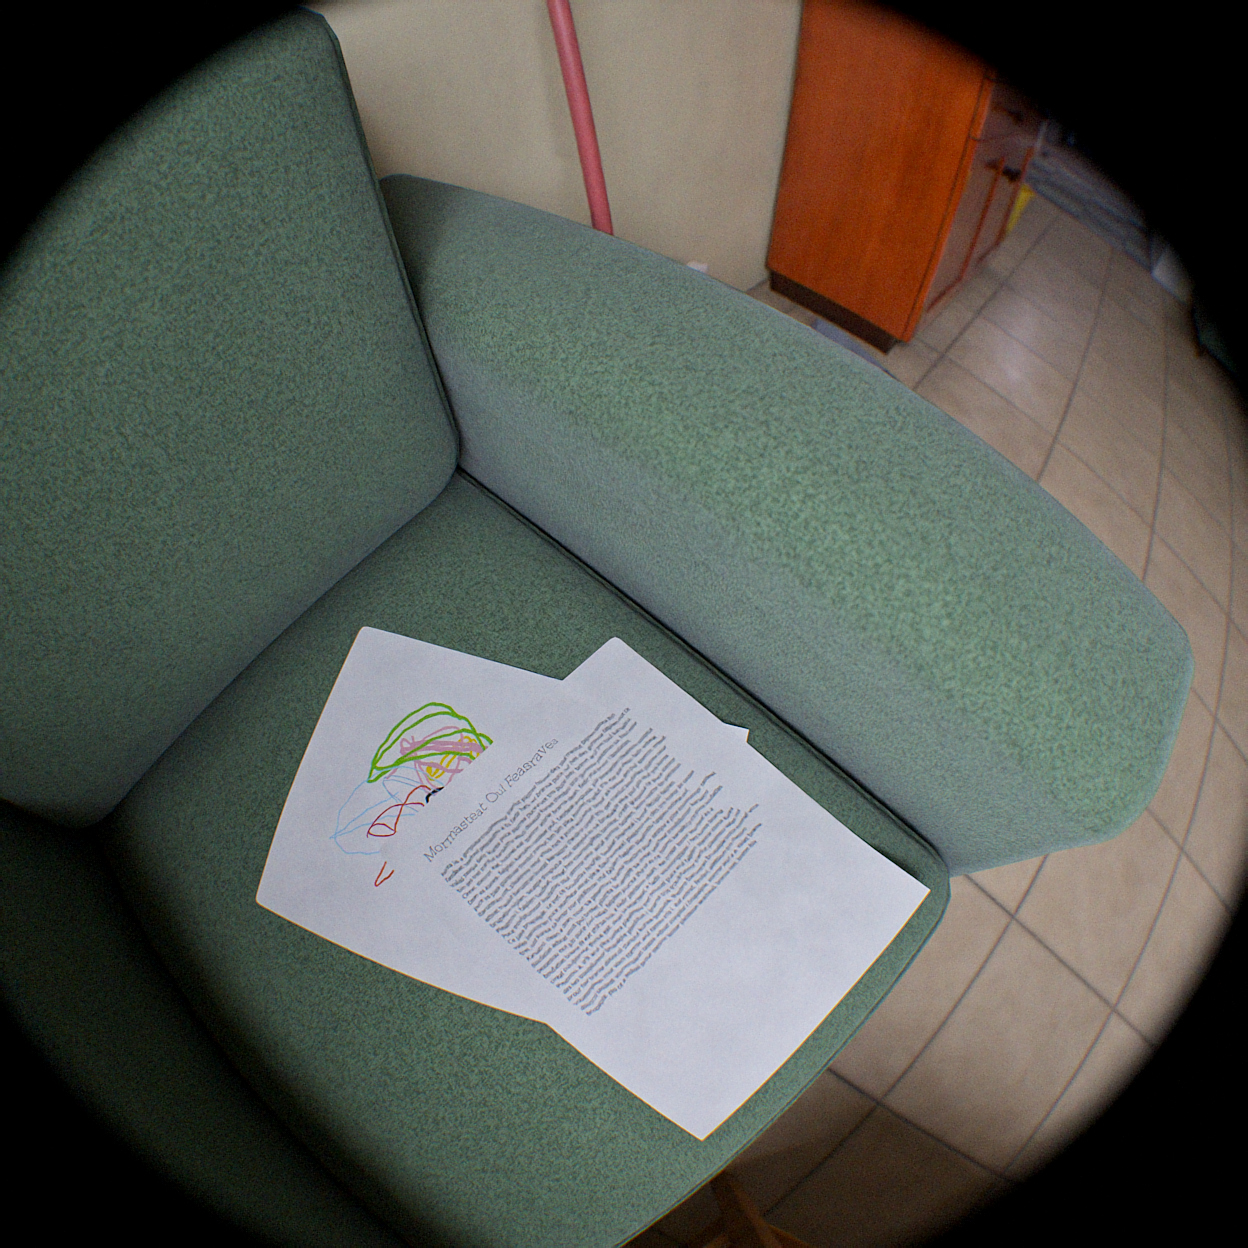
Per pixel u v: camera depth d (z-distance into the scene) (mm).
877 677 311
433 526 488
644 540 401
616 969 332
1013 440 1078
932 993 660
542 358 342
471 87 478
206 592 350
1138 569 941
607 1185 272
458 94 476
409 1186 269
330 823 374
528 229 382
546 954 336
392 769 390
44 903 267
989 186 860
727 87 713
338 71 199
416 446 429
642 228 874
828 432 293
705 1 524
